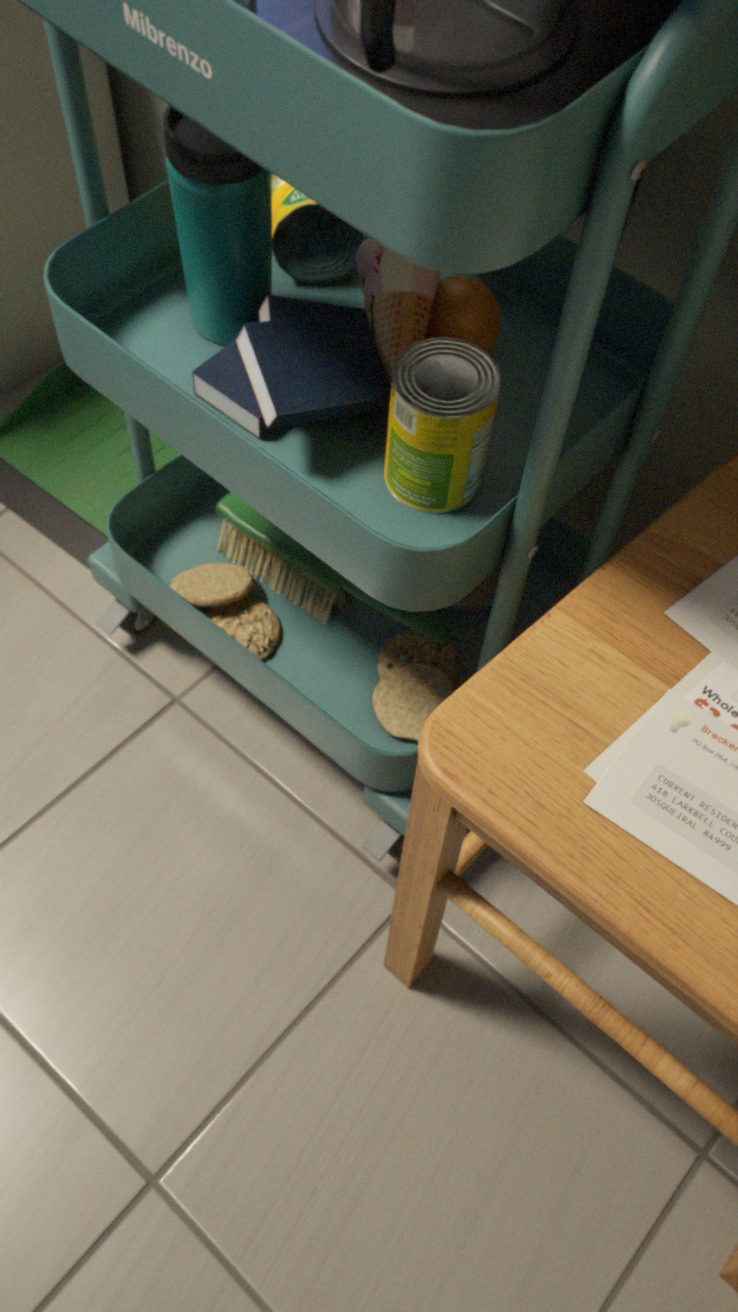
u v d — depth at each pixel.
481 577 0.833
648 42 0.618
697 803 0.714
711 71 0.622
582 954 1.128
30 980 1.090
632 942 0.674
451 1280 0.979
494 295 1.009
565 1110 1.052
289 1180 1.011
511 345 0.977
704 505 0.845
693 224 0.953
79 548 1.356
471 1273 0.983
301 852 1.169
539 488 0.756
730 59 0.632
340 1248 0.987
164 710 1.251
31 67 1.246
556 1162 1.029
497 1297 0.975
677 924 0.674
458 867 0.978
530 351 0.975
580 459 0.845
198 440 0.857
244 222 0.863
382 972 1.108
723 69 0.632
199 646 1.133
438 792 0.727
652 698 0.755
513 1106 1.051
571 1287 0.982
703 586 0.803
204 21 0.579
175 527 1.226
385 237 0.582
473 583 0.827
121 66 0.645
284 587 1.184
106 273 0.955
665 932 0.671
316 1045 1.070
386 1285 0.975
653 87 0.545
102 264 0.946
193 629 1.115
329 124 0.562
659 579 0.808
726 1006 0.652
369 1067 1.062
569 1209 1.011
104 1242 0.982
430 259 0.576
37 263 1.396
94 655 1.282
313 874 1.157
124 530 1.181
